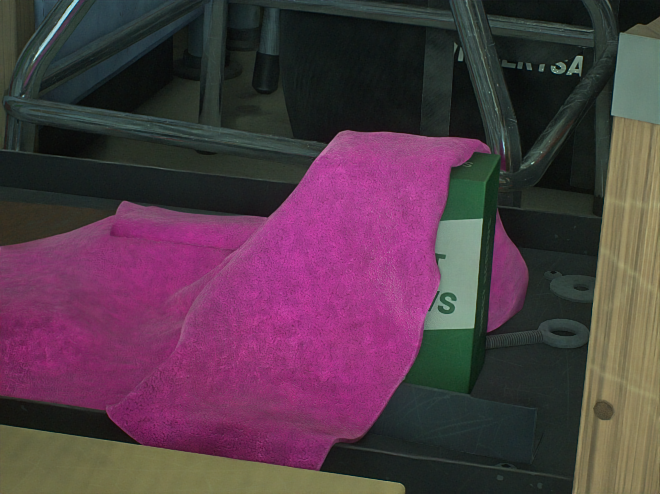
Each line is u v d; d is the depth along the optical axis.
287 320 0.856
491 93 1.130
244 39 1.999
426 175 0.841
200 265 0.994
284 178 1.594
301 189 0.863
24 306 0.929
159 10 1.481
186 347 0.820
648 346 0.357
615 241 0.353
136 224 1.004
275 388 0.834
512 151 1.126
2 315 0.921
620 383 0.363
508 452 0.831
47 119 1.222
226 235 0.994
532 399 0.895
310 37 1.614
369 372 0.840
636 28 0.342
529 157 1.154
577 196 1.579
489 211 0.869
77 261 0.989
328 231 0.860
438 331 0.882
